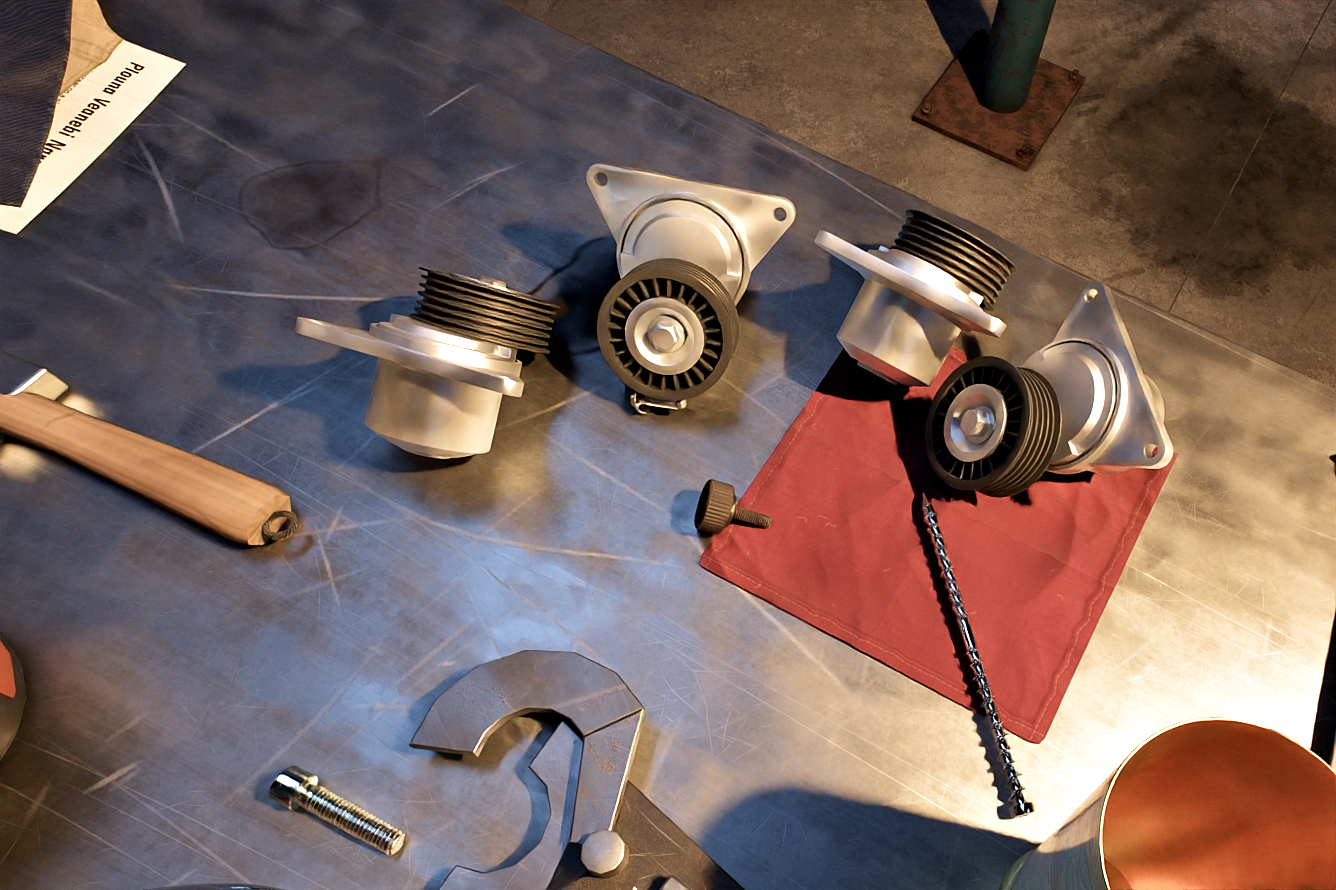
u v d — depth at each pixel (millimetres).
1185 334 525
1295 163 1801
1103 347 431
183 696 403
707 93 1749
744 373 491
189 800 386
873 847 400
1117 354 430
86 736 394
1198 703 439
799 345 501
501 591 432
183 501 419
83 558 423
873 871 396
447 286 430
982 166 1733
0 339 463
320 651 415
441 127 541
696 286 438
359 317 485
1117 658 444
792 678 427
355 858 382
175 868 376
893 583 448
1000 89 1732
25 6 530
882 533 459
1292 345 1624
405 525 442
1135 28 1919
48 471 438
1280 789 288
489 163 533
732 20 1832
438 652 419
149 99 528
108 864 376
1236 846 320
